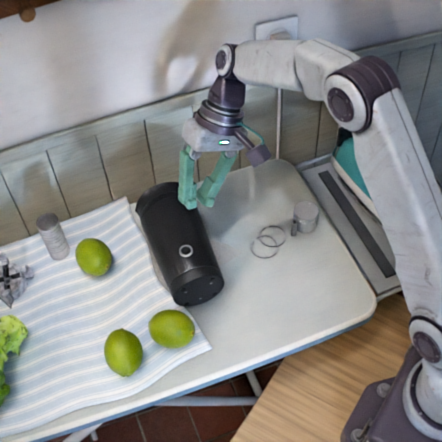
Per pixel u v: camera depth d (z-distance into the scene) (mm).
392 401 742
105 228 1033
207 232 1018
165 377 854
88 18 876
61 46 895
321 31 1072
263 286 945
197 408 1716
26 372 863
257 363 869
